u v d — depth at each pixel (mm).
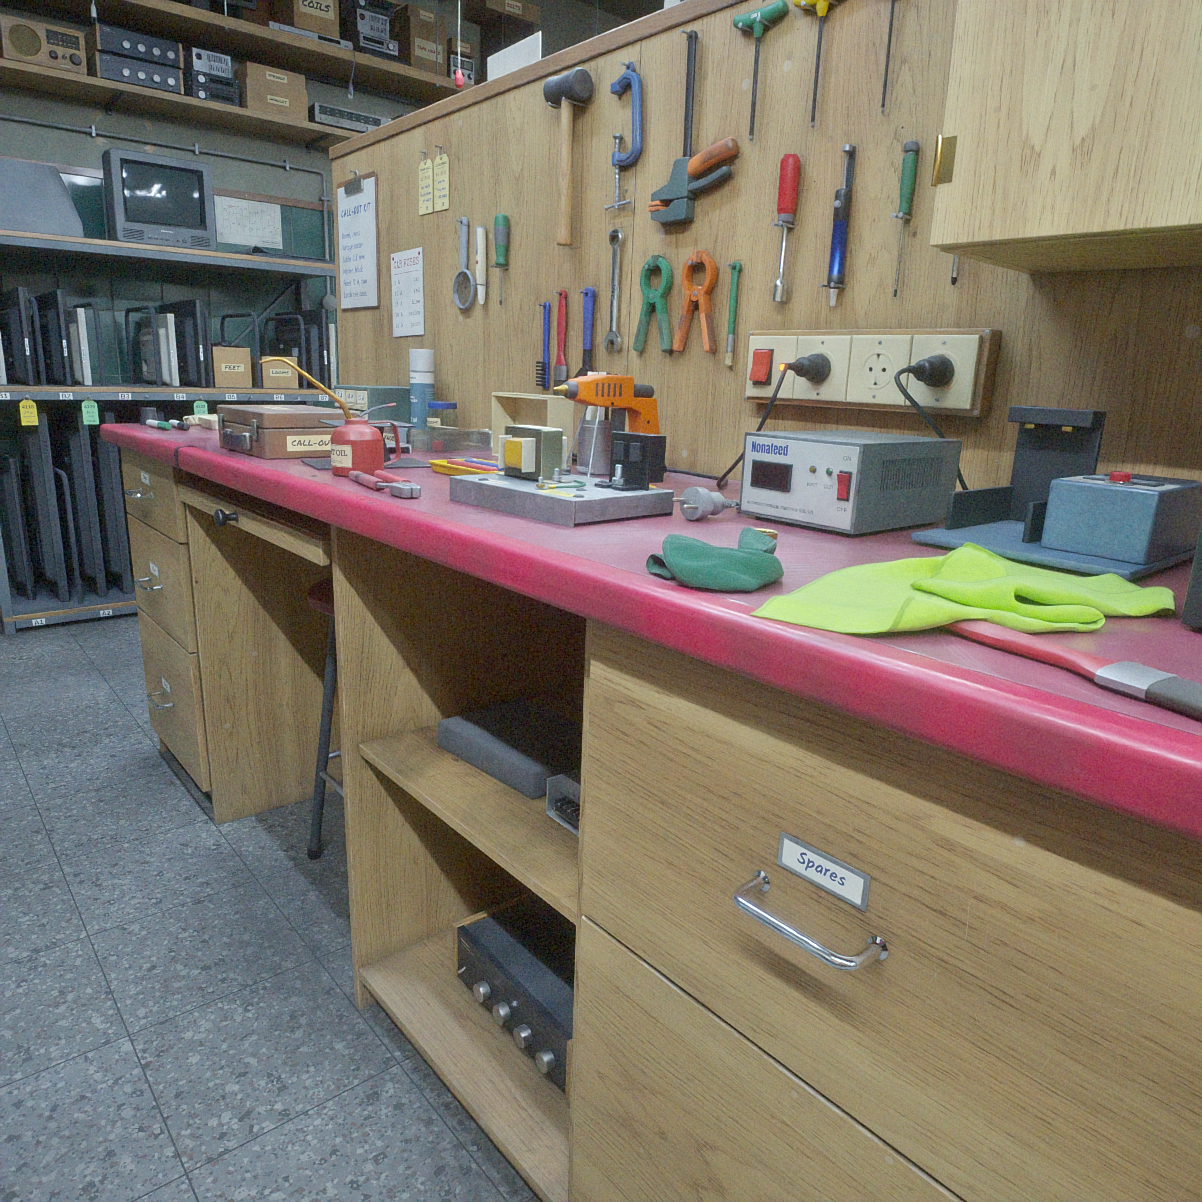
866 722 528
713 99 1237
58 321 2996
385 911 1340
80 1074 1199
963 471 1034
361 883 1299
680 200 1284
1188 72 629
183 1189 1037
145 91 3240
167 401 3801
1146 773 378
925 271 1033
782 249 1167
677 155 1304
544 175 1550
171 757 2188
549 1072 1123
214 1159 1080
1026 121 721
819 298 1152
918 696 460
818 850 570
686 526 882
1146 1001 423
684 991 704
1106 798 393
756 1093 651
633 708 697
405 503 961
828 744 552
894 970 538
